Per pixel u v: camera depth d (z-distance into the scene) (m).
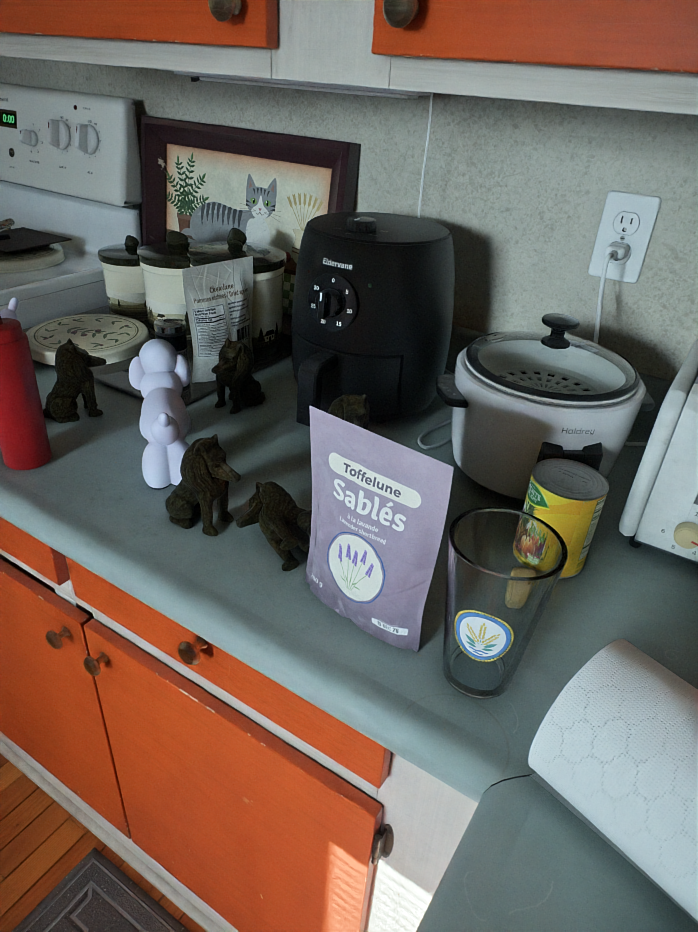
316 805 0.713
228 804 0.843
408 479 0.508
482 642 0.491
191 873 1.038
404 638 0.571
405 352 0.860
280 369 1.087
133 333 1.109
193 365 0.988
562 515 0.632
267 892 0.898
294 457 0.847
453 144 0.953
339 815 0.695
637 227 0.862
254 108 1.108
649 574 0.687
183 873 1.060
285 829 0.782
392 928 0.780
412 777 0.624
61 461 0.806
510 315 1.016
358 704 0.528
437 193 0.997
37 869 1.177
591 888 0.415
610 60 0.458
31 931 1.089
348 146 1.008
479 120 0.919
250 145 1.114
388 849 0.703
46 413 0.892
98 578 0.769
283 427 0.915
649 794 0.377
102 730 0.982
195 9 0.619
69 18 0.707
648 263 0.879
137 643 0.831
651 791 0.377
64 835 1.230
